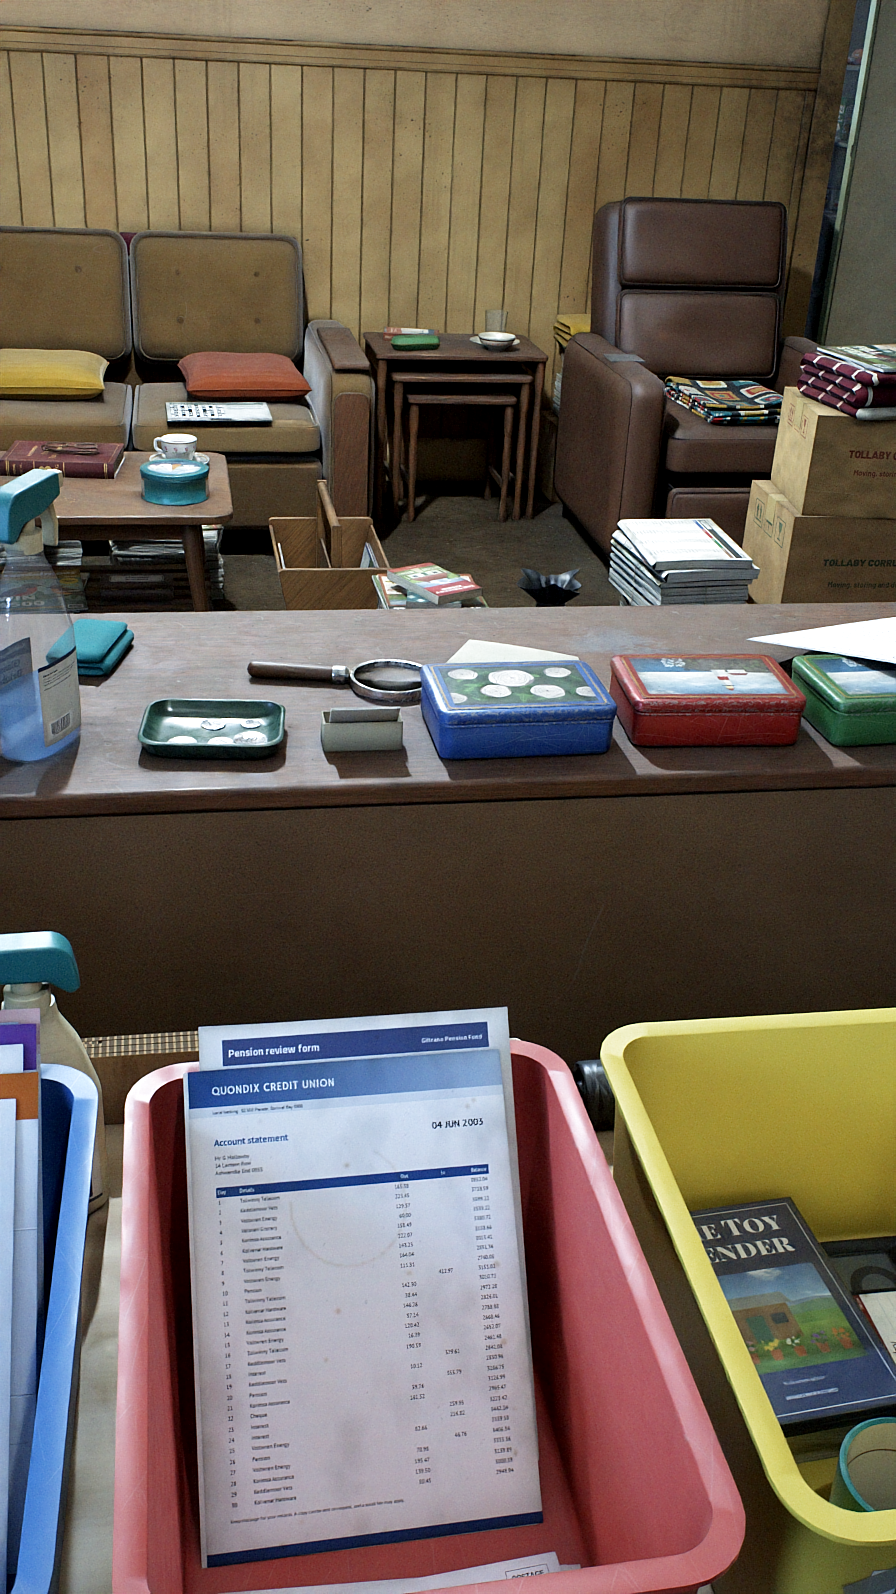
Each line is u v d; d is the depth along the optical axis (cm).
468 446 509.4
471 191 470.8
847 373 277.0
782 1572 74.5
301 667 150.4
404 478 474.6
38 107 438.8
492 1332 93.2
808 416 284.7
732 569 289.6
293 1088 95.1
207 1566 87.0
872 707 140.9
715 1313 80.2
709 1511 69.7
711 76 466.1
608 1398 85.0
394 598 293.0
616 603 407.6
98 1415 96.9
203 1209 92.2
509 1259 94.6
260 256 447.4
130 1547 66.2
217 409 409.8
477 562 434.1
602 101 464.7
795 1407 92.5
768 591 302.2
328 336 437.8
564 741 137.1
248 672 150.9
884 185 617.2
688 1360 88.7
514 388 467.3
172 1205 99.1
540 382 455.2
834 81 473.1
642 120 469.4
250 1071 95.0
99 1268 108.4
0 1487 86.1
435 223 473.6
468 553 441.5
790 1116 107.9
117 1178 117.0
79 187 450.9
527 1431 91.9
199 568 322.6
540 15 451.1
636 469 403.4
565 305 493.0
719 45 463.9
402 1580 86.6
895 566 294.9
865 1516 69.4
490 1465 91.0
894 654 150.1
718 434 406.4
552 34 454.2
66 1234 83.2
